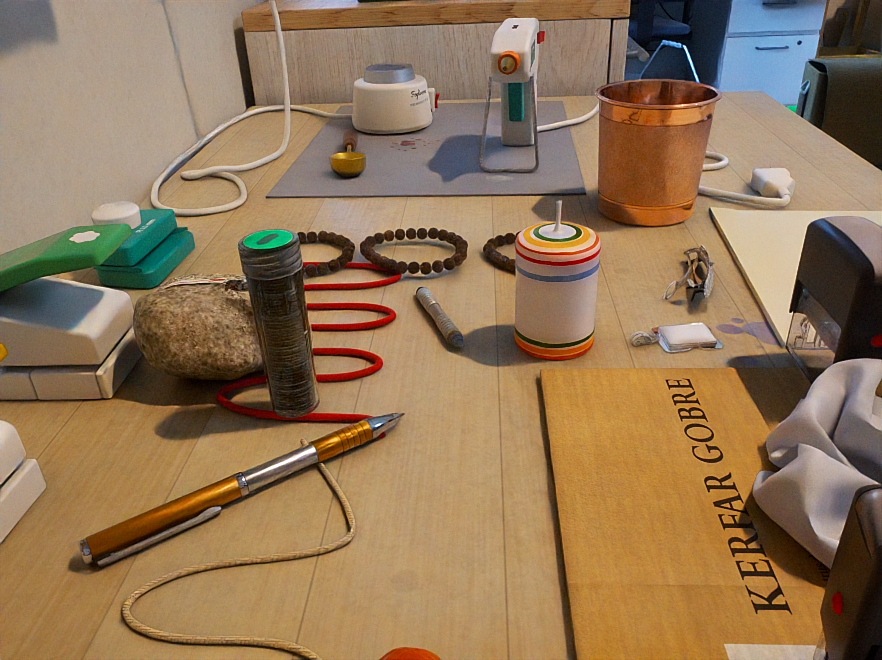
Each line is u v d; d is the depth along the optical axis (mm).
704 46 3618
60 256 315
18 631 234
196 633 231
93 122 542
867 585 166
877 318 284
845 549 183
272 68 860
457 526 266
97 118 547
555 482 277
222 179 626
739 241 462
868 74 1049
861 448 260
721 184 564
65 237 334
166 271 458
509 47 554
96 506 283
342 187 589
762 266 430
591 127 719
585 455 289
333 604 238
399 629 229
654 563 241
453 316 401
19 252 341
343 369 360
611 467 283
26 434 325
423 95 719
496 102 817
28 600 245
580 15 813
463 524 266
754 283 411
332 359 368
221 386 351
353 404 334
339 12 825
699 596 229
